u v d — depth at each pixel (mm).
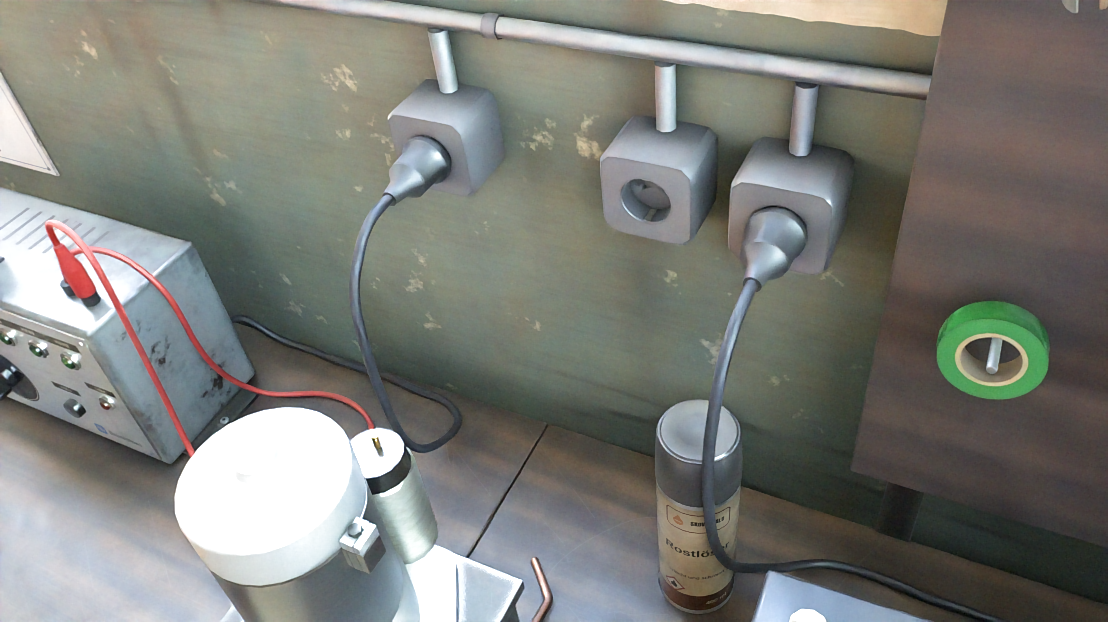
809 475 891
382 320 1049
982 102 494
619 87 685
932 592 769
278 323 1164
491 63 724
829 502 905
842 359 768
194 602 830
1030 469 657
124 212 1150
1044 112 483
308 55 812
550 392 994
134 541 885
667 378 889
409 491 652
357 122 842
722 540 704
